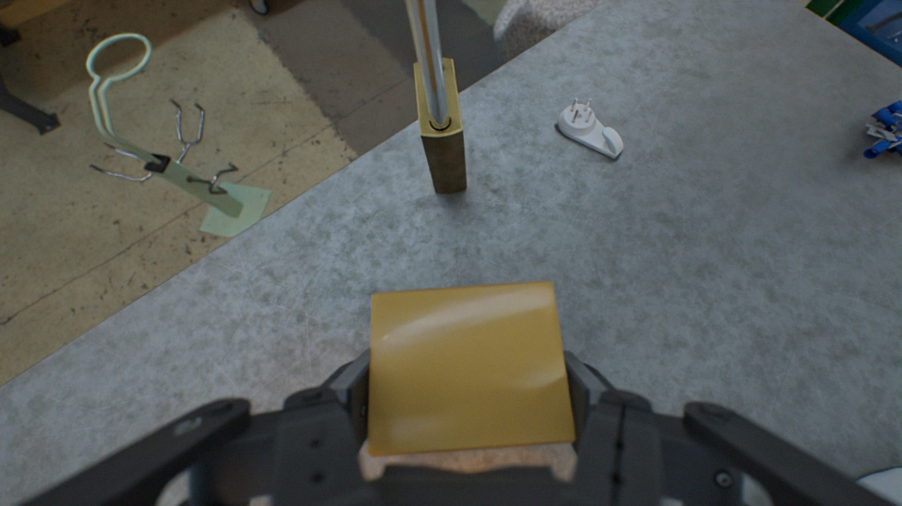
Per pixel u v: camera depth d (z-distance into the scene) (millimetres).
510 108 210
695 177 192
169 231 1147
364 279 177
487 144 202
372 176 197
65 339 1038
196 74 1370
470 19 1435
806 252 176
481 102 212
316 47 1403
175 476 59
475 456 150
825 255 175
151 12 1491
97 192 1203
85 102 1336
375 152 202
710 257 176
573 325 167
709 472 72
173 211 1171
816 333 163
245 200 1173
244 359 165
